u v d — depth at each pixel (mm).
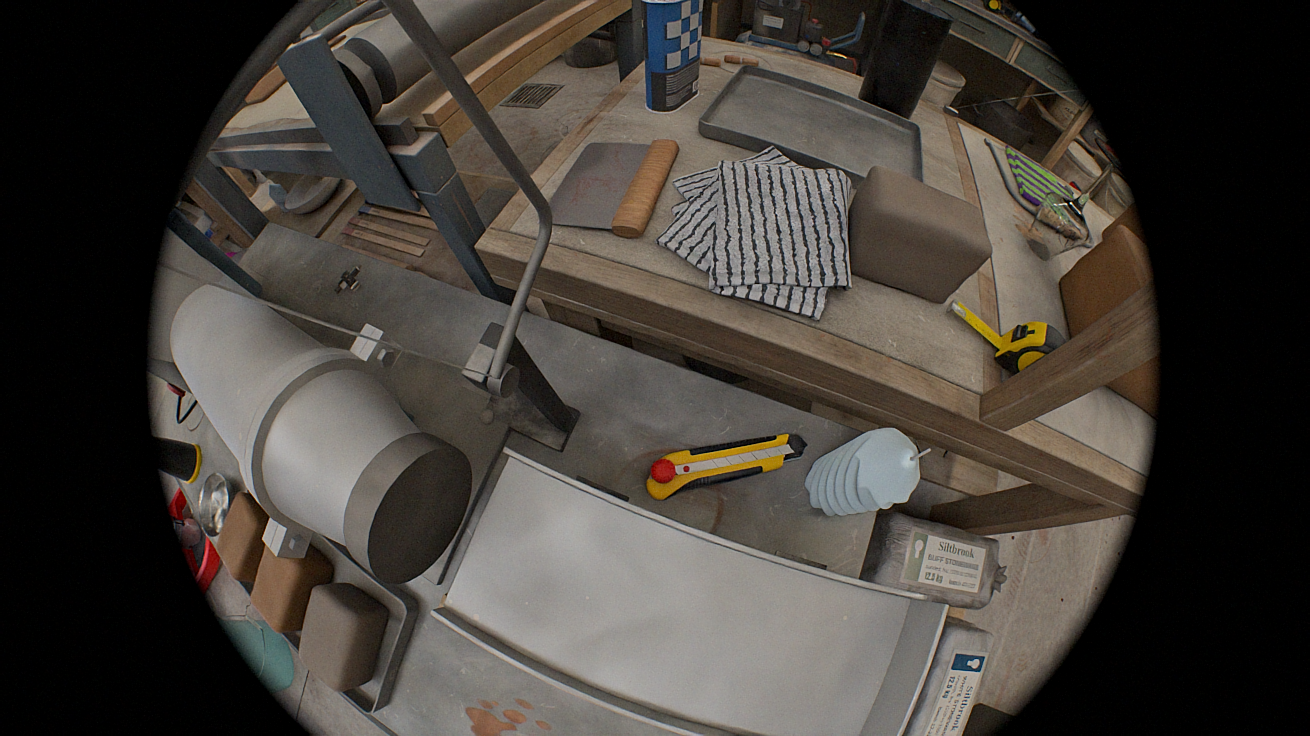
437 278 961
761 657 200
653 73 427
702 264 357
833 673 191
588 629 210
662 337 414
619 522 239
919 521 566
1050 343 256
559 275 379
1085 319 300
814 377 361
